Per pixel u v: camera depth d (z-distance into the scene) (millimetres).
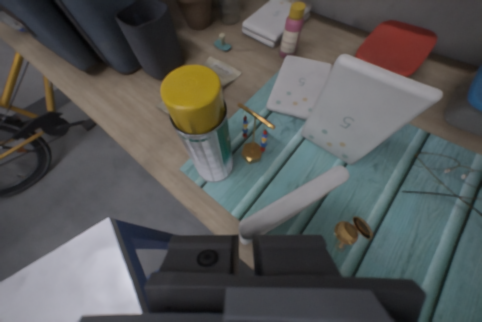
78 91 459
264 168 354
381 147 361
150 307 59
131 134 400
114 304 249
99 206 1157
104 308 248
